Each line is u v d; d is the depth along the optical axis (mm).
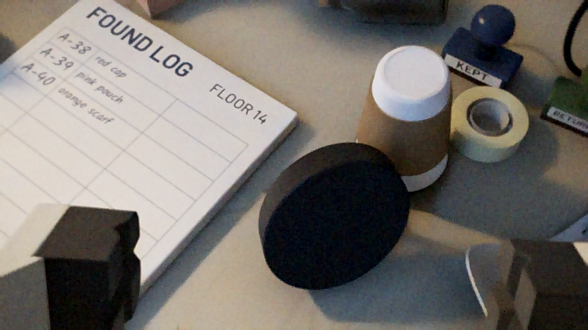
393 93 404
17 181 479
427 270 461
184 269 461
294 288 455
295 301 450
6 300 86
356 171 399
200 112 509
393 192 412
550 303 91
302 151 508
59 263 91
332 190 403
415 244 471
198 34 565
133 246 105
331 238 421
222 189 476
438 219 480
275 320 444
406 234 474
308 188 399
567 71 546
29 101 514
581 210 484
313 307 448
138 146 494
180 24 571
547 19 574
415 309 447
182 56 536
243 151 492
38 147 493
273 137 498
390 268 462
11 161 487
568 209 484
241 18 574
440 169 475
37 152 491
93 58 535
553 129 518
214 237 473
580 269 96
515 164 503
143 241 456
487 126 520
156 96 516
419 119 413
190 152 491
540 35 565
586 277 94
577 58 553
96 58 535
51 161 487
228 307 448
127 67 530
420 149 435
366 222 420
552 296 90
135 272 108
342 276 439
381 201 414
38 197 473
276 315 445
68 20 554
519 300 97
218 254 467
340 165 396
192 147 493
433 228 477
